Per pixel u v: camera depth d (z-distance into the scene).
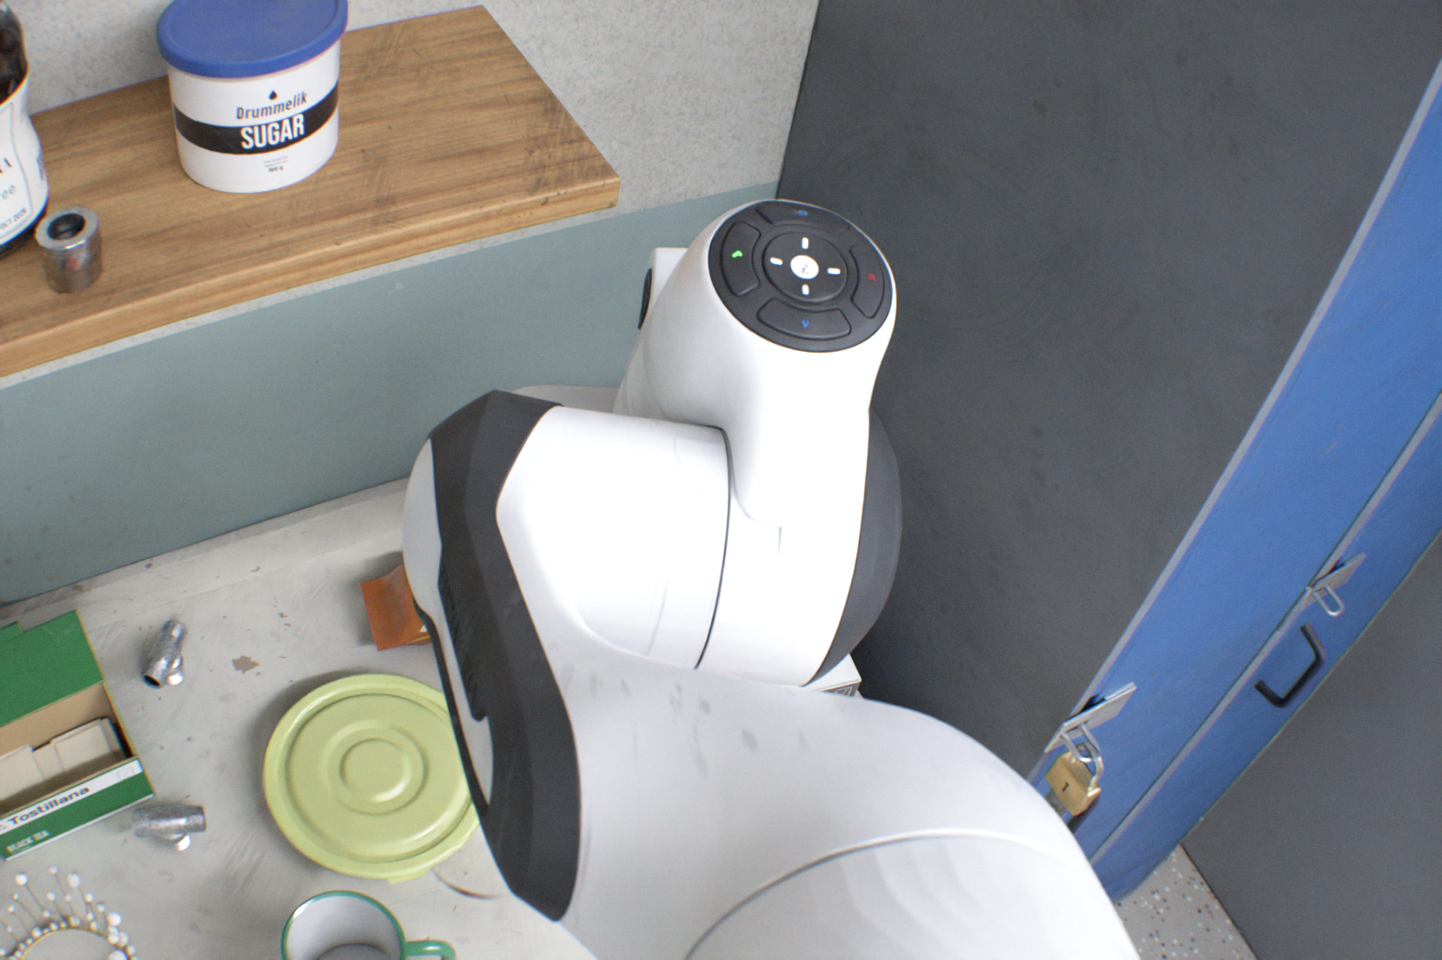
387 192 0.656
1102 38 0.706
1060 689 0.928
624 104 0.921
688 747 0.313
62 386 0.831
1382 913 1.642
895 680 1.131
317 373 0.958
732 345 0.476
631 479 0.478
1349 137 0.579
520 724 0.335
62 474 0.886
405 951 0.788
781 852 0.274
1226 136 0.651
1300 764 1.753
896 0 0.855
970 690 1.032
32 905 0.834
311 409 0.982
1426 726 1.517
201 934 0.853
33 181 0.578
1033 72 0.766
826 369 0.475
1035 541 0.907
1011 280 0.848
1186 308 0.719
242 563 1.040
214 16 0.603
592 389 0.669
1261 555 0.902
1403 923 1.604
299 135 0.630
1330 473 0.855
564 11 0.833
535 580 0.400
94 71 0.678
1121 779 1.201
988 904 0.248
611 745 0.321
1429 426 0.920
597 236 1.006
